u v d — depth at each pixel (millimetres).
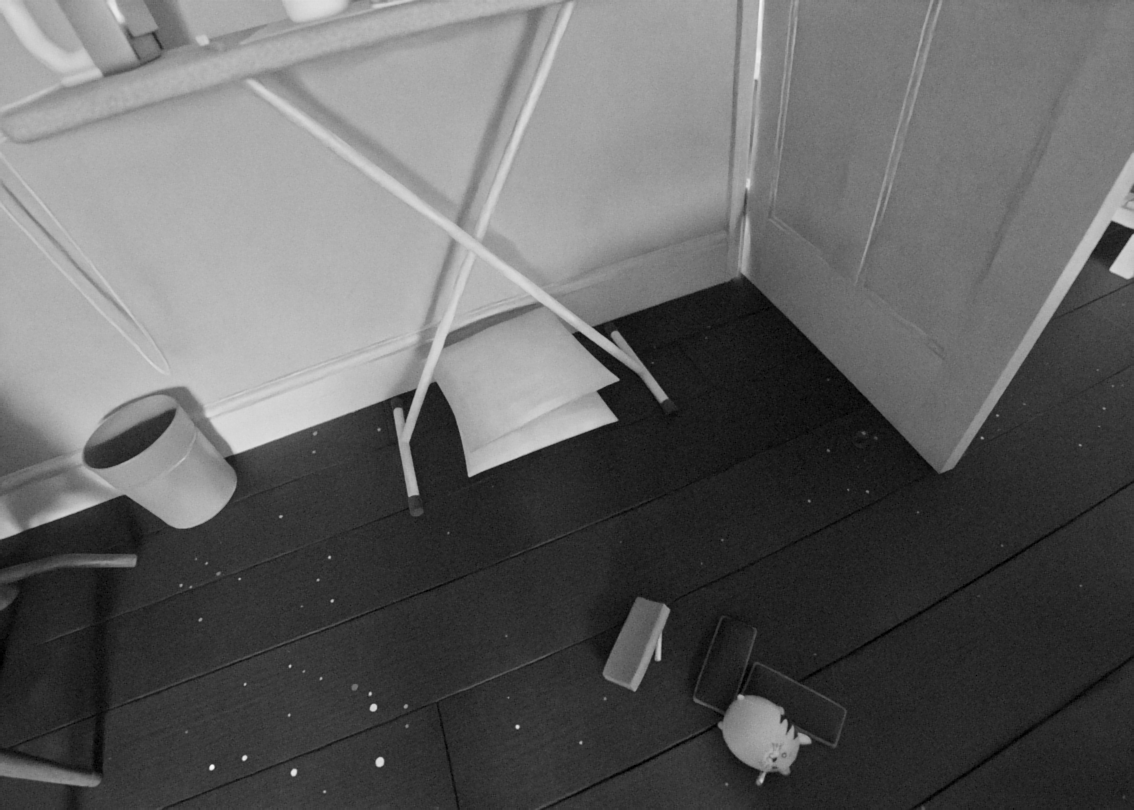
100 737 835
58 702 886
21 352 975
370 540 1078
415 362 1354
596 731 773
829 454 1083
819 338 1286
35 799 770
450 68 960
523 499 1107
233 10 780
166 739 824
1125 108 531
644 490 1085
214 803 748
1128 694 691
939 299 894
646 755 741
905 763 682
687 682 808
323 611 972
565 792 718
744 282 1563
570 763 745
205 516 1156
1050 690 713
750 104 1221
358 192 1047
